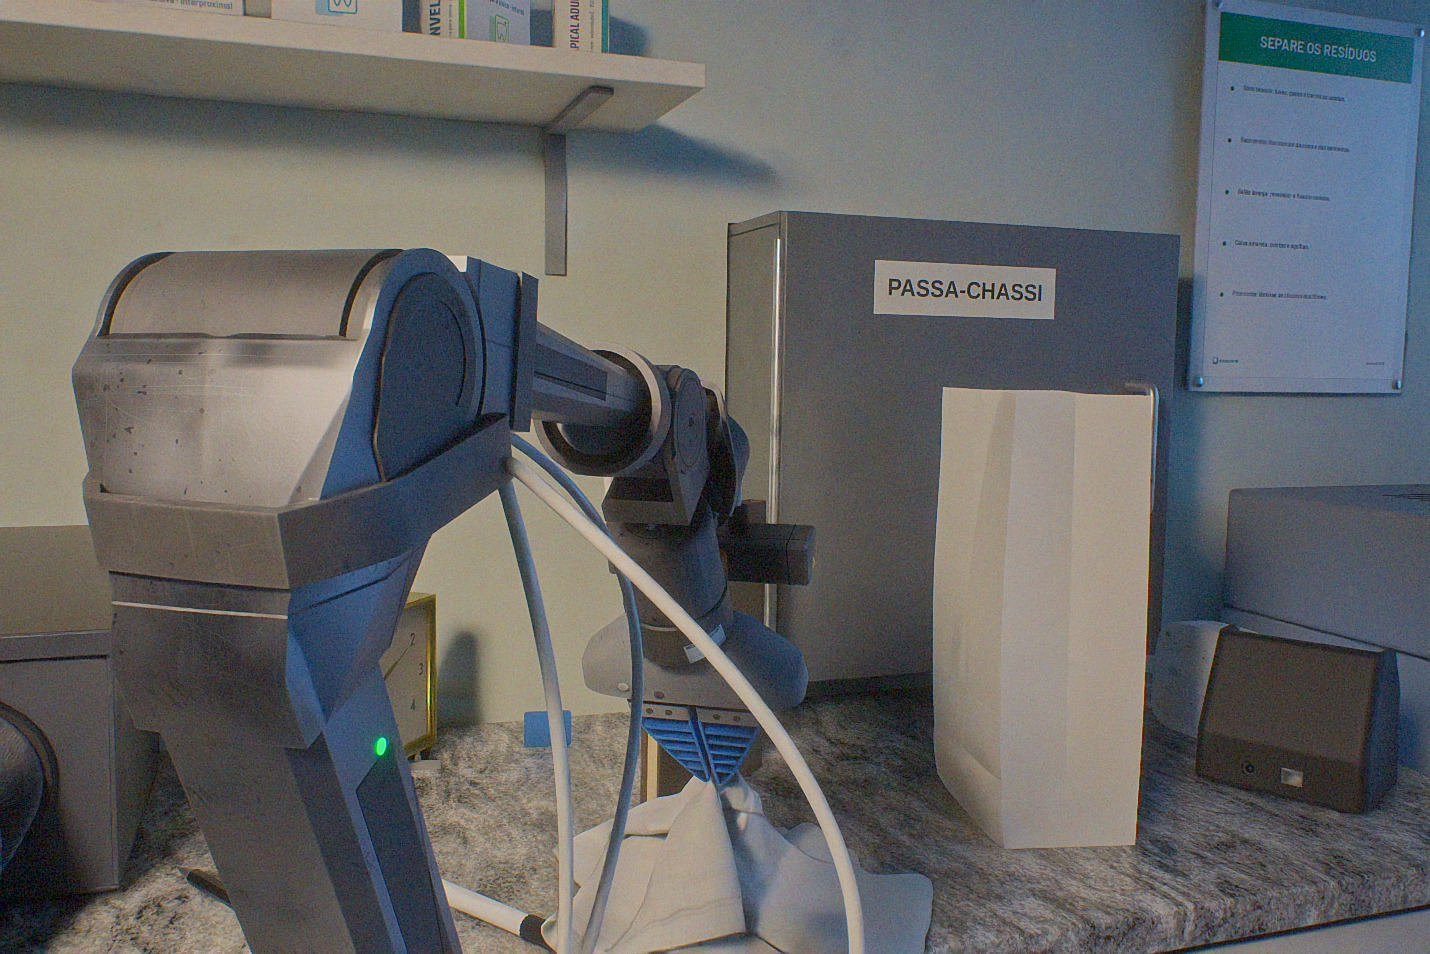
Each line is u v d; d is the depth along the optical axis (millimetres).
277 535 272
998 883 825
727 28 1205
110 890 793
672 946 685
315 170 1089
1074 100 1345
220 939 728
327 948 328
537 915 766
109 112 1030
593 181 1174
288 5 936
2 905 769
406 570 311
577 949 698
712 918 691
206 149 1058
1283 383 1455
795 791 998
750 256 1169
